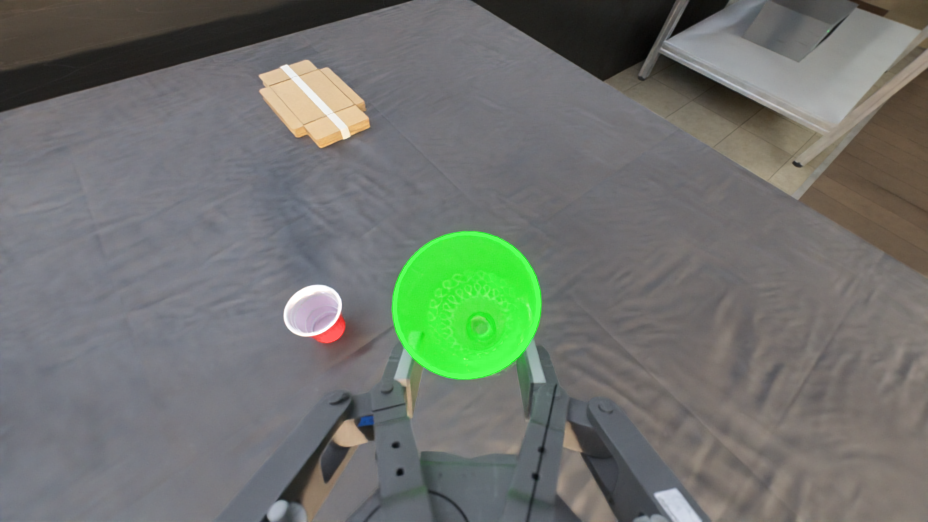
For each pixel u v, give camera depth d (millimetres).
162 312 344
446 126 524
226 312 347
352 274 379
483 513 89
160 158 455
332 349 334
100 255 374
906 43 1998
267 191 435
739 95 2039
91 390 303
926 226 1548
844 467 305
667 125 558
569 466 293
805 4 1767
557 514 89
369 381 320
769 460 304
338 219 418
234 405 303
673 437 309
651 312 375
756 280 406
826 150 1803
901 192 1661
